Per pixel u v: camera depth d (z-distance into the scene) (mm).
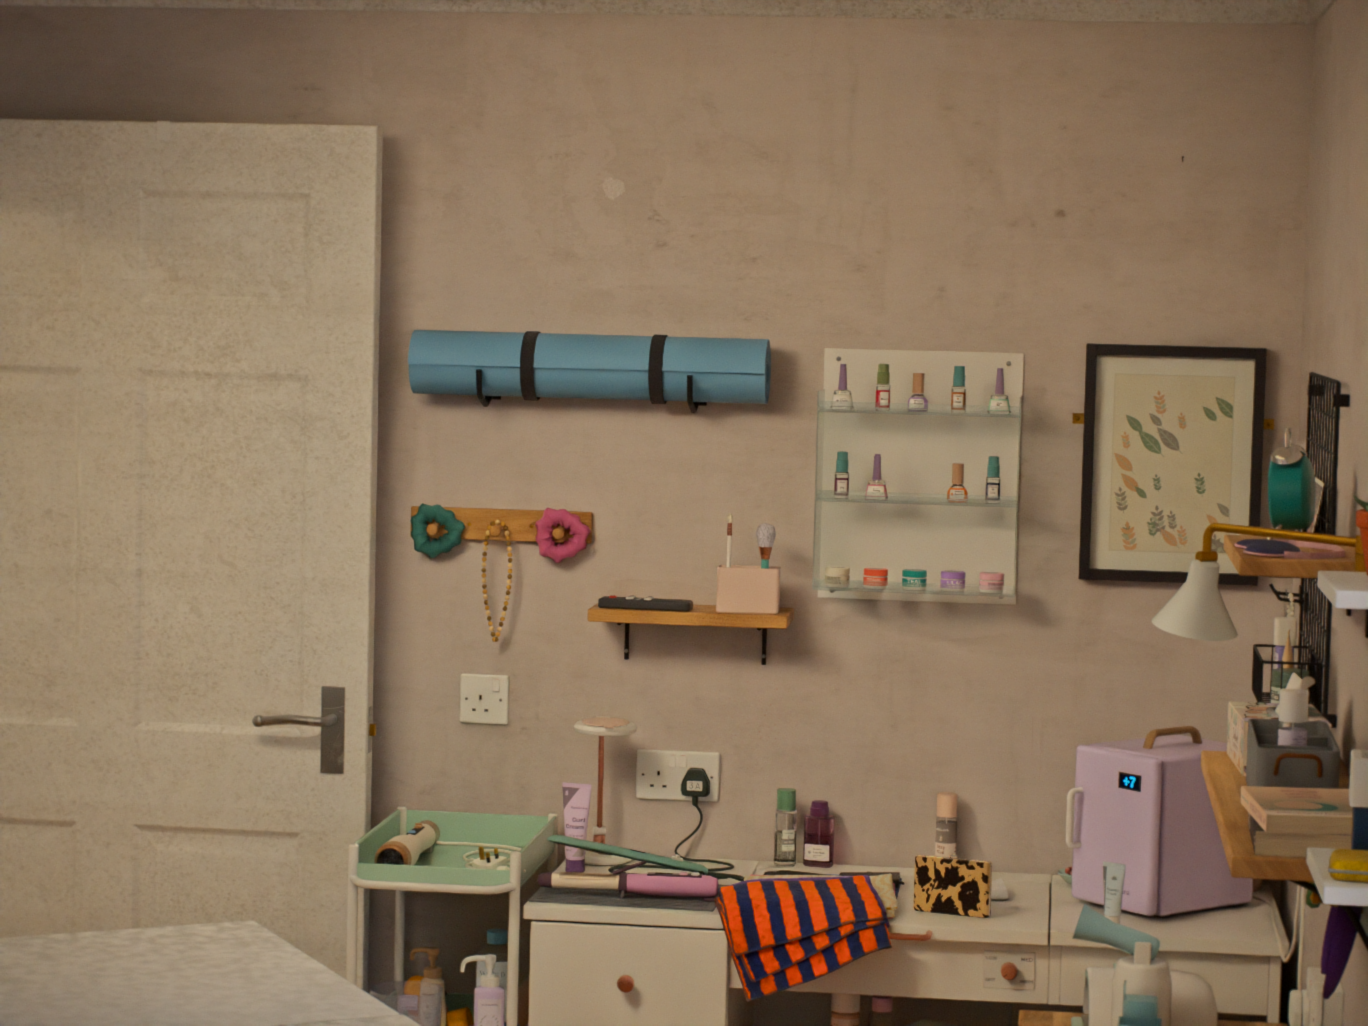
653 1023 4949
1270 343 5249
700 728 5414
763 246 5341
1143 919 4972
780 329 5348
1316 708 4408
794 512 5367
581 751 5442
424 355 5298
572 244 5381
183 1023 3655
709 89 5334
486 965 5116
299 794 5331
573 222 5378
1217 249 5249
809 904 4887
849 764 5387
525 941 5479
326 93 5415
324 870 5334
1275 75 5217
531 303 5397
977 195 5291
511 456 5421
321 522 5292
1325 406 4728
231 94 5435
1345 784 4028
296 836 5342
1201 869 5015
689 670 5409
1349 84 4502
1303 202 5226
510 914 5041
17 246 5338
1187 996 4629
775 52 5315
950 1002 5334
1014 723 5347
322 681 5311
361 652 5298
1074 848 5076
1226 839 3614
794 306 5342
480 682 5446
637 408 5388
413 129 5401
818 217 5326
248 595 5321
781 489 5367
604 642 5424
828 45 5304
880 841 5390
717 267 5354
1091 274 5277
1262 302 5246
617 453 5398
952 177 5294
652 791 5423
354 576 5290
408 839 5156
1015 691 5343
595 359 5263
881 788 5383
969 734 5358
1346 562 3876
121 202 5305
